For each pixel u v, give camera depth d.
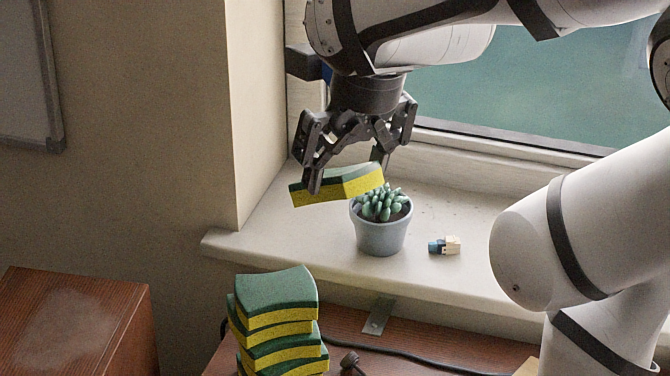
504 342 1.476
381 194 1.490
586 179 1.016
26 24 1.475
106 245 1.657
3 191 1.665
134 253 1.648
